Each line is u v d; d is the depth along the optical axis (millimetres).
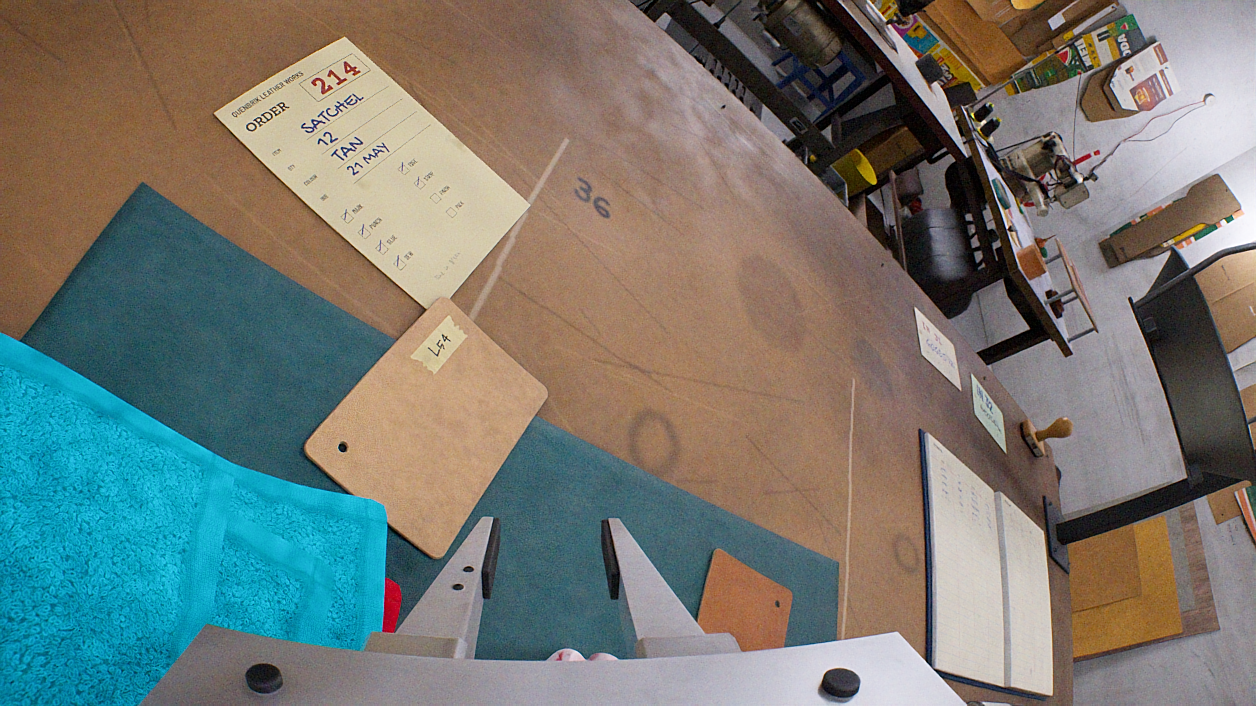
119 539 113
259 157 234
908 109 2048
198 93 221
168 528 129
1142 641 1959
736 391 393
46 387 117
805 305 501
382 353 244
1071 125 2996
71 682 89
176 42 217
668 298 386
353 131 275
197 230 204
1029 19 2617
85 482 113
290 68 260
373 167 276
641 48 501
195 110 218
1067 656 655
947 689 79
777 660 89
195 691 59
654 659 89
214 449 182
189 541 132
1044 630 582
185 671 62
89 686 91
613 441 310
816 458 423
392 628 193
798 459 409
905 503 486
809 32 1791
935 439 557
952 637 443
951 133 1972
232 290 208
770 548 353
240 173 227
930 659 419
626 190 403
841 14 1712
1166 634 1887
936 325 707
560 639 244
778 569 350
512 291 306
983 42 2796
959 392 675
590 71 434
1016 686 486
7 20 161
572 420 299
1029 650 534
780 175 575
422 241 279
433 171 300
